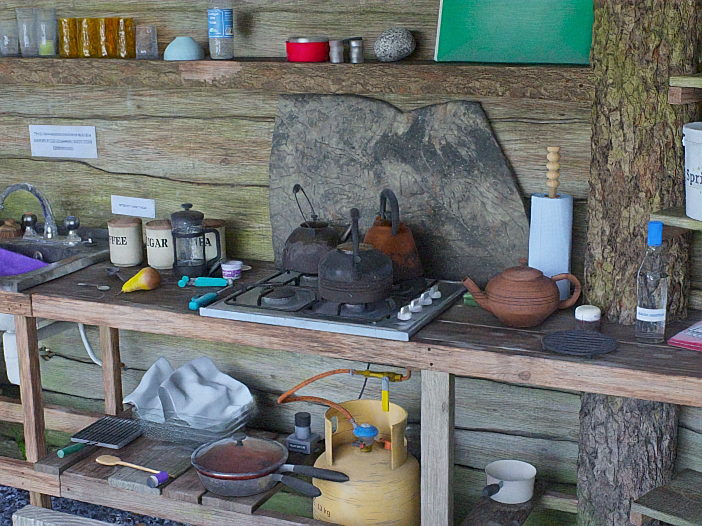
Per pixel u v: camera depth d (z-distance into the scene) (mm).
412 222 3312
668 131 2786
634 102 2785
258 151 3553
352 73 3121
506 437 3424
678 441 3158
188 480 3260
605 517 3060
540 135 3170
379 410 3293
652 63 2747
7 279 3336
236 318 2983
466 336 2822
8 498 4007
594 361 2624
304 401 3709
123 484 3268
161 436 3618
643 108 2779
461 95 3234
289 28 3414
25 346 3373
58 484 3384
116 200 3818
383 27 3288
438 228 3277
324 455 3236
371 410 3300
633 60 2762
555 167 2995
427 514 2924
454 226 3260
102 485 3312
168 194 3734
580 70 2868
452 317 2982
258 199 3596
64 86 3809
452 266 3273
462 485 3520
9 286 3290
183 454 3440
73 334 4039
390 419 3280
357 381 3591
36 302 3258
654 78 2753
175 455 3434
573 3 2980
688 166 2679
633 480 3003
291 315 2950
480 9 3083
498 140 3221
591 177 2934
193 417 3476
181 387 3540
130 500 3280
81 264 3543
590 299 2978
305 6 3375
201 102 3598
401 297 3057
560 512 3399
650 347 2719
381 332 2811
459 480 3522
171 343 3867
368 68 3103
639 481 3001
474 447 3470
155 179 3747
